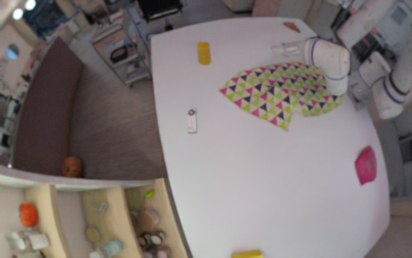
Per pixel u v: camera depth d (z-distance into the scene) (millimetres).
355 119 552
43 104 969
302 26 824
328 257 336
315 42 326
